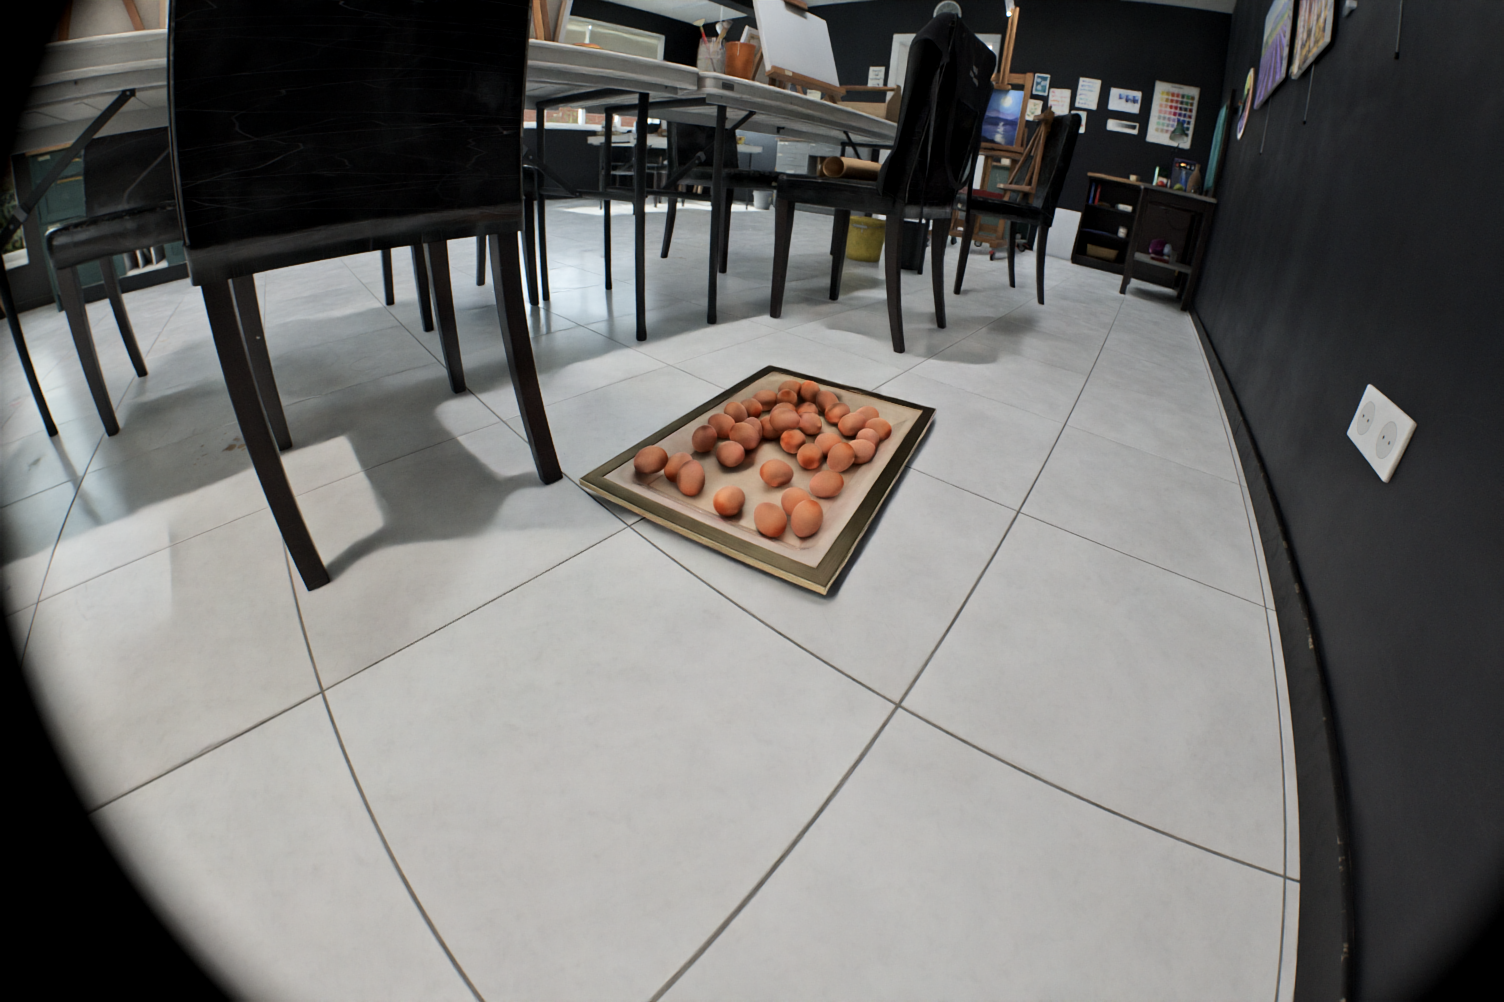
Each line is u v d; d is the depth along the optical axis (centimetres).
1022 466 96.8
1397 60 50.9
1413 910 13.7
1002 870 32.1
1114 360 172.6
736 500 72.5
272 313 132.8
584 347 130.6
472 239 286.1
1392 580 36.4
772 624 56.8
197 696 27.4
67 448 45.7
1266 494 81.8
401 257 228.0
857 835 35.1
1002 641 56.8
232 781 22.8
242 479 58.2
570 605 54.5
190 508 48.5
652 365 124.0
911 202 138.1
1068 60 428.5
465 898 23.9
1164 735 43.7
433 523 61.8
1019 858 33.0
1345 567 47.1
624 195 126.5
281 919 15.8
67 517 34.5
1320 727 36.5
